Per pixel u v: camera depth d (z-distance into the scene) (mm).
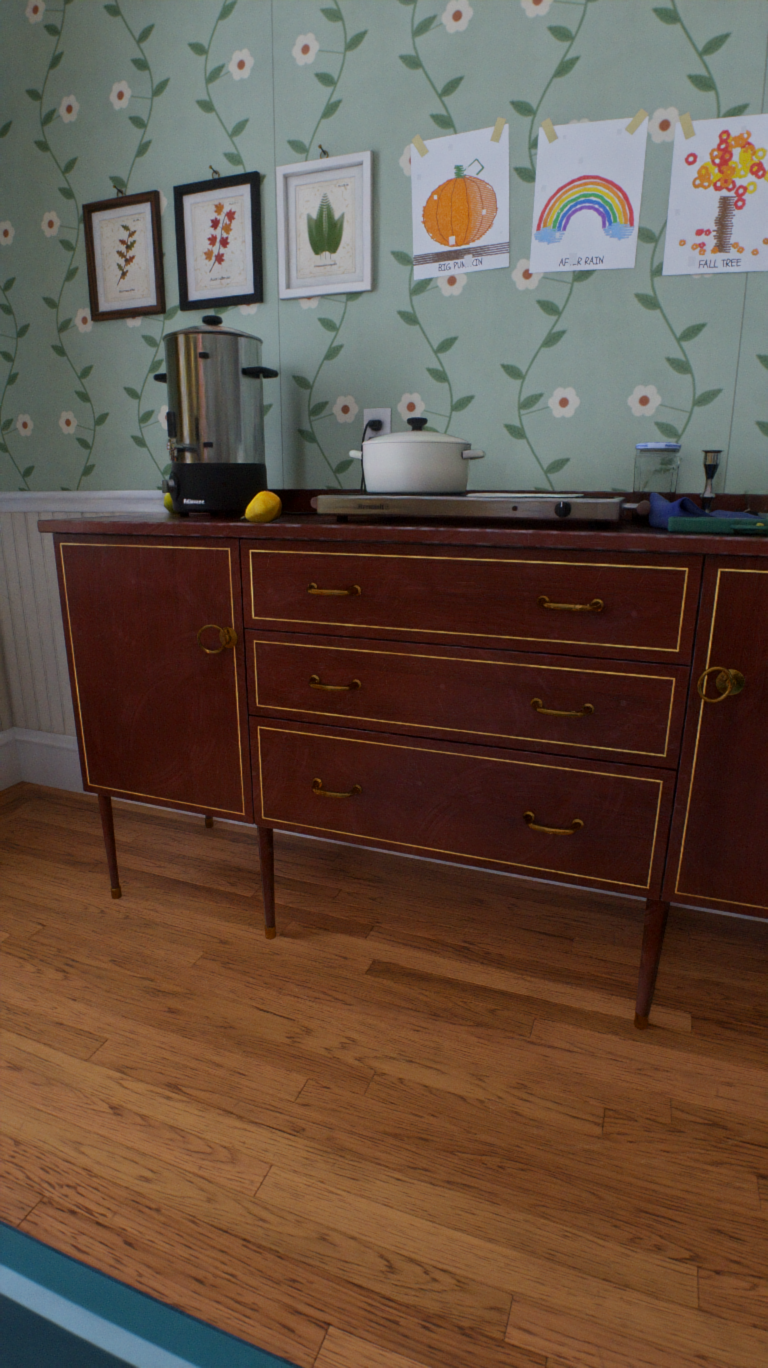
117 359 1868
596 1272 879
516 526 1200
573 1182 1005
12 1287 845
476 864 1298
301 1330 814
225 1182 1003
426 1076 1199
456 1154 1052
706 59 1261
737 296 1347
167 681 1442
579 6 1307
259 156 1598
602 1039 1280
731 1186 992
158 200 1705
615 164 1359
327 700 1320
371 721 1299
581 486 1543
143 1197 977
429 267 1533
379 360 1626
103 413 1927
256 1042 1272
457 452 1299
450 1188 998
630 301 1415
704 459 1315
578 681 1145
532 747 1202
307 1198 981
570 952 1528
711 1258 892
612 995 1394
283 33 1508
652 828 1164
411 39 1424
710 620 1051
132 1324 810
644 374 1442
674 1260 891
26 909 1666
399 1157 1047
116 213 1754
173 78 1619
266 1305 841
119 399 1897
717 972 1457
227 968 1472
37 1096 1143
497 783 1242
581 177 1385
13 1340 786
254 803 1444
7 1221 934
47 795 2292
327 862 1898
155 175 1698
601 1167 1028
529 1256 901
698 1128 1090
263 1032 1296
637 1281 867
